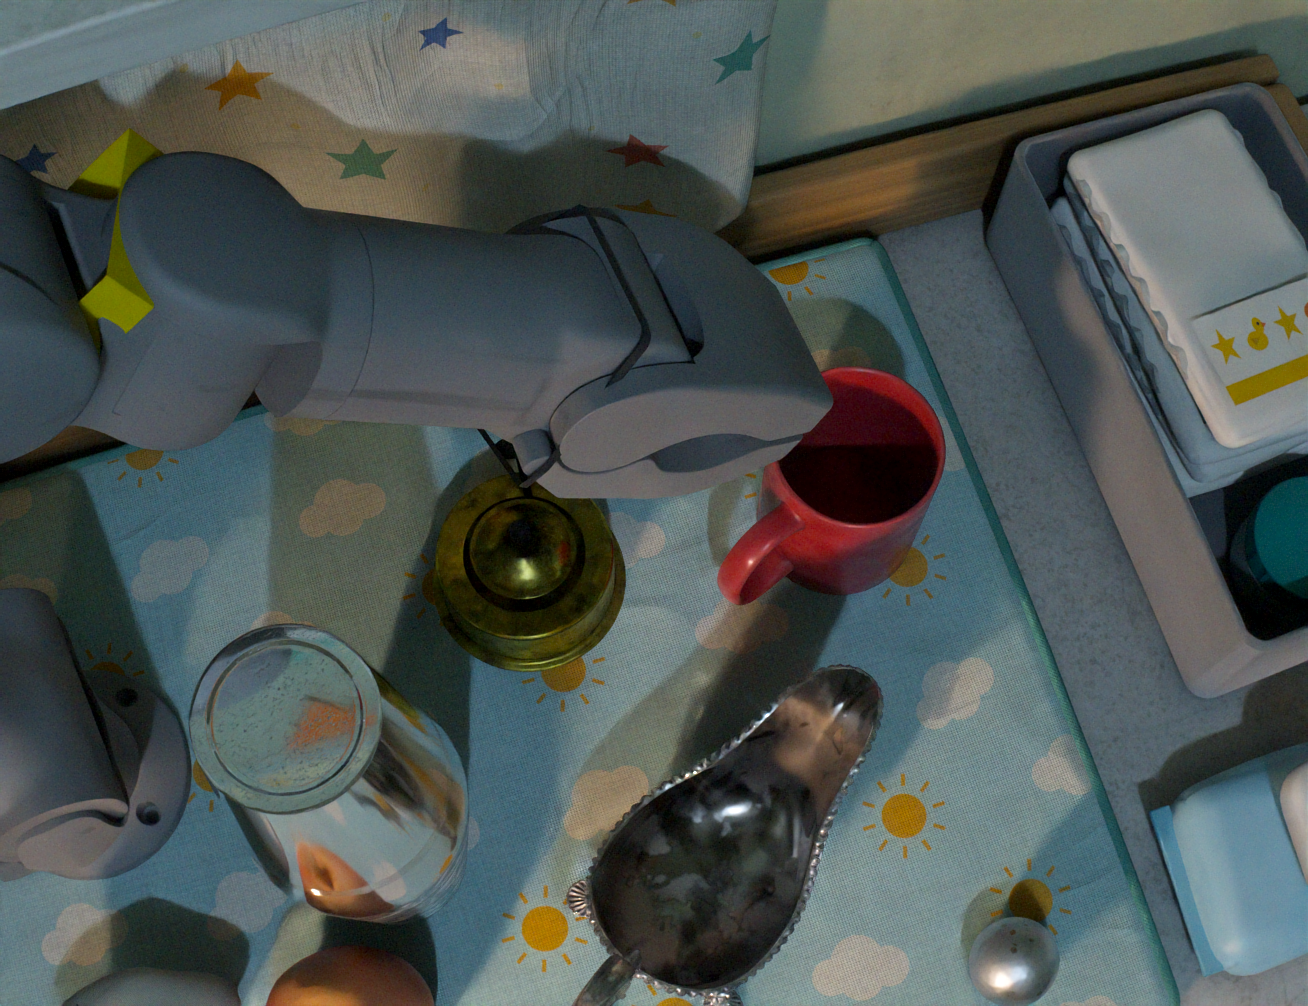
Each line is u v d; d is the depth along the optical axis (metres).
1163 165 0.866
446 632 0.838
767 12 0.650
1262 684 0.854
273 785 0.533
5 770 0.667
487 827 0.799
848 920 0.779
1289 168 0.885
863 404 0.814
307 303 0.473
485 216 0.731
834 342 0.895
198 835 0.798
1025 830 0.795
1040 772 0.806
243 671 0.548
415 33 0.606
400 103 0.633
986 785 0.804
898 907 0.781
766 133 0.886
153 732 0.800
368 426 0.882
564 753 0.813
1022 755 0.809
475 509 0.821
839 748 0.718
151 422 0.484
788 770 0.762
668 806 0.766
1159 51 0.922
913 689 0.823
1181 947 0.802
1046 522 0.891
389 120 0.635
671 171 0.739
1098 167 0.864
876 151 0.894
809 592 0.842
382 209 0.685
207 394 0.480
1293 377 0.810
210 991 0.718
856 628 0.835
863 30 0.822
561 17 0.628
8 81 0.373
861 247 0.920
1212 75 0.914
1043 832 0.794
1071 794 0.801
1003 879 0.786
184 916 0.783
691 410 0.566
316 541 0.858
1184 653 0.839
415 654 0.835
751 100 0.704
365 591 0.848
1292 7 0.915
